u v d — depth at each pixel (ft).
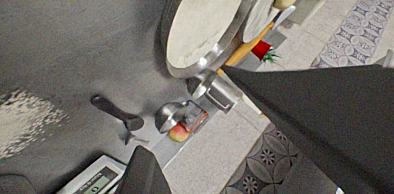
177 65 0.965
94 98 0.686
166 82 1.140
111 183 1.175
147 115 1.271
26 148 0.609
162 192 0.276
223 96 1.906
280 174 2.270
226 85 1.957
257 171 2.253
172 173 2.119
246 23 1.275
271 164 2.319
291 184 2.086
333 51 3.616
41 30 0.407
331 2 4.583
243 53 1.897
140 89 0.941
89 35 0.507
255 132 2.515
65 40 0.464
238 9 1.092
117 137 1.127
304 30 3.845
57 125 0.649
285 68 3.210
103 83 0.688
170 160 2.081
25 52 0.412
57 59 0.482
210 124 2.490
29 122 0.548
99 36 0.534
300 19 3.358
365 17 4.425
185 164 2.187
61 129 0.680
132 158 0.281
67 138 0.745
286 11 2.777
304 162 2.200
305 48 3.553
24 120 0.528
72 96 0.611
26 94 0.481
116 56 0.644
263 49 2.449
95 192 1.084
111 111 0.804
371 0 4.908
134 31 0.630
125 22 0.573
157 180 0.284
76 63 0.536
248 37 1.592
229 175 2.187
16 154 0.593
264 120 2.628
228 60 1.827
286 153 2.418
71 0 0.413
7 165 0.595
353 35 3.979
